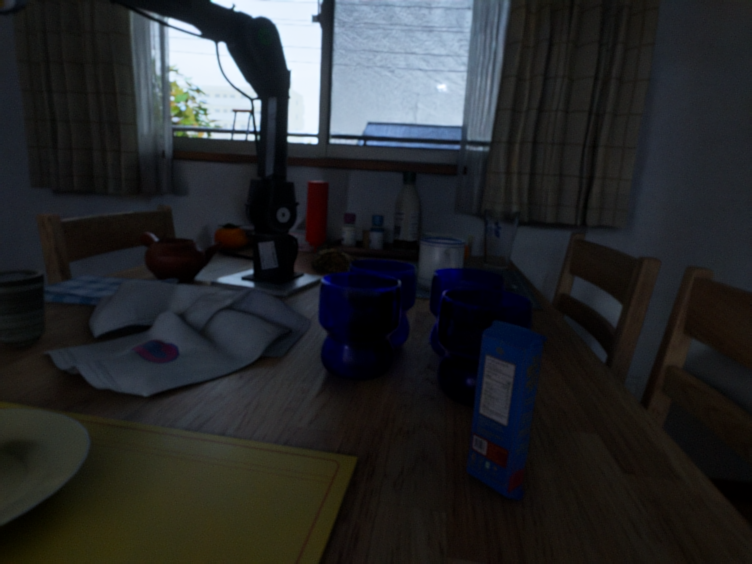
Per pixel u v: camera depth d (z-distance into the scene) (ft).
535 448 1.252
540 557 0.882
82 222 3.277
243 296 2.076
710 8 4.183
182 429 1.243
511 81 4.113
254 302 2.125
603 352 4.909
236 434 1.234
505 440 1.009
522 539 0.924
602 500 1.056
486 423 1.040
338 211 5.007
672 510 1.037
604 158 4.190
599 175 4.197
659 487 1.116
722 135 4.365
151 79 4.837
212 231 5.250
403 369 1.727
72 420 1.113
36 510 0.906
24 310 1.655
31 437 1.080
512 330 1.002
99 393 1.411
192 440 1.171
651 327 4.792
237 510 0.938
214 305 1.978
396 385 1.588
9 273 1.734
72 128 4.777
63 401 1.351
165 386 1.439
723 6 4.167
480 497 1.042
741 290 2.011
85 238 3.323
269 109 2.673
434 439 1.267
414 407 1.441
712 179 4.449
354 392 1.518
